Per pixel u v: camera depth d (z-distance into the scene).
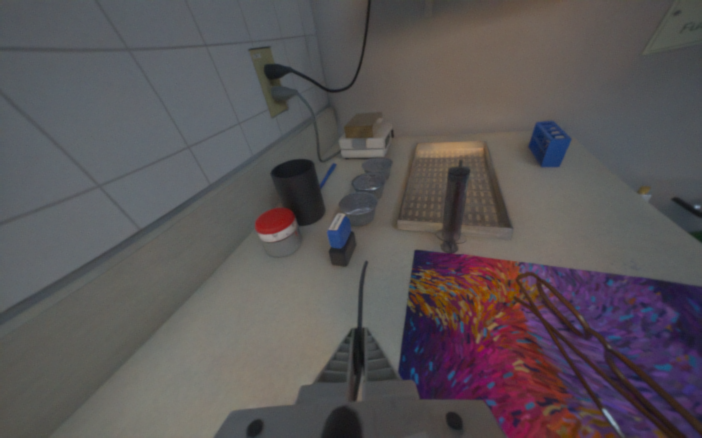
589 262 0.310
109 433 0.242
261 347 0.277
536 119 0.646
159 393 0.259
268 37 0.491
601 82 0.579
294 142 0.567
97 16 0.267
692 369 0.224
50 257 0.245
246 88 0.443
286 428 0.102
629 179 0.673
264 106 0.488
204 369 0.268
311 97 0.659
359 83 0.716
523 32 0.563
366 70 0.691
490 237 0.360
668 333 0.245
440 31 0.598
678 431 0.193
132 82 0.290
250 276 0.365
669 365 0.226
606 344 0.210
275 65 0.473
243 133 0.441
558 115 0.630
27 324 0.228
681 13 0.508
